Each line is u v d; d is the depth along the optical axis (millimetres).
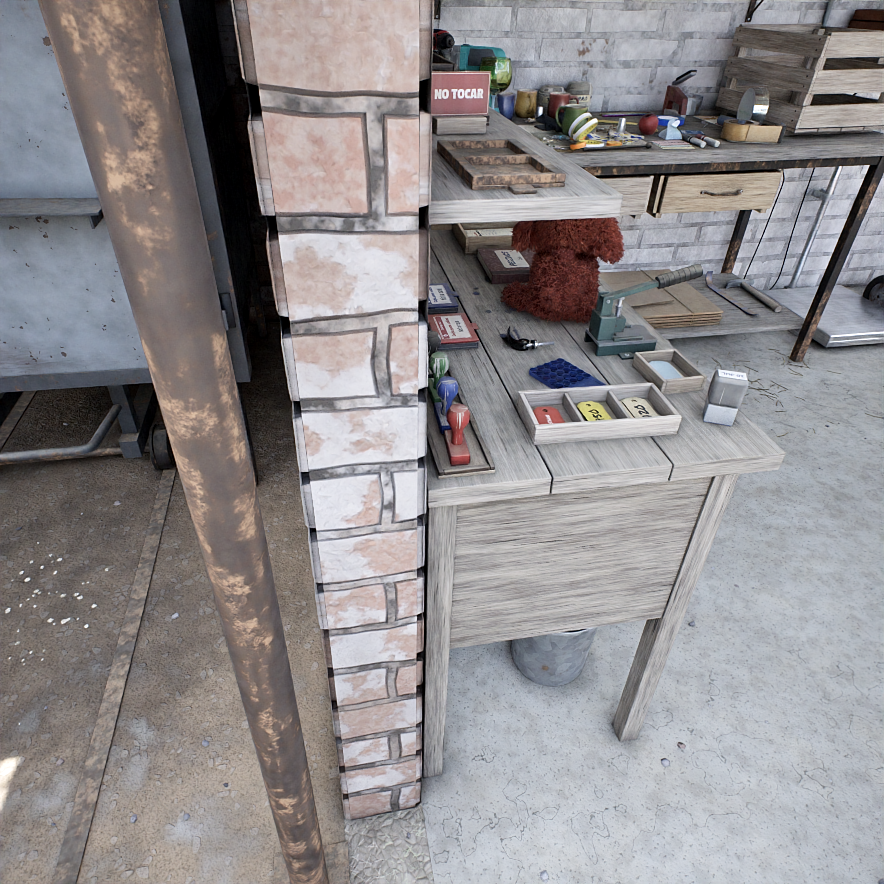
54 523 1817
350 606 847
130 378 1539
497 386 986
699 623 1589
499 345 1099
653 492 911
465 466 812
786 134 2261
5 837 1171
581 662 1411
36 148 1235
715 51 2600
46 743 1308
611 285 2761
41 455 1516
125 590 1627
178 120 391
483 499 806
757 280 3283
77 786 1242
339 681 940
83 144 386
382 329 616
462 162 665
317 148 512
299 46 471
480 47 2042
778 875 1152
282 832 915
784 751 1334
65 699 1385
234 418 513
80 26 341
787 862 1169
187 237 419
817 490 2026
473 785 1256
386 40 479
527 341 1079
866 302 3051
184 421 490
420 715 1040
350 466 708
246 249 2366
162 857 1147
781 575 1728
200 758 1287
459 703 1394
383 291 594
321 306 591
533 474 810
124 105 364
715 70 2642
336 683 941
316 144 510
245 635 646
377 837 1179
